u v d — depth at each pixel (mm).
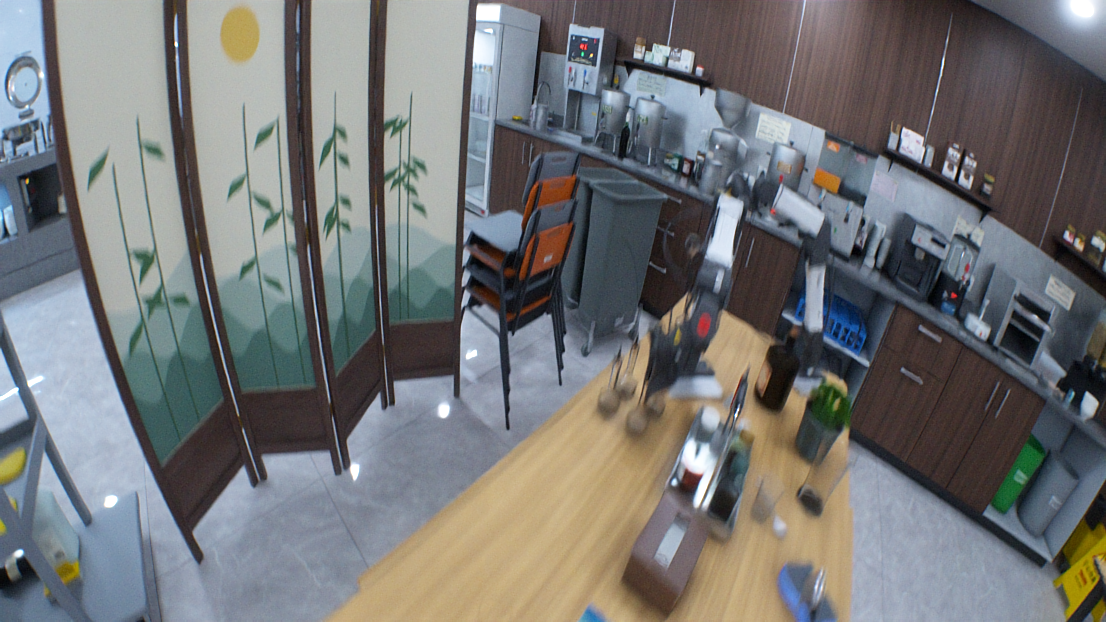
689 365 1096
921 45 1775
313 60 974
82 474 981
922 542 1564
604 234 2270
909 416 1884
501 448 1822
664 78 3106
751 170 2819
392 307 1702
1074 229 1183
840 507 790
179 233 881
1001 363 1413
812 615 552
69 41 417
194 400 1004
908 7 1766
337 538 1289
